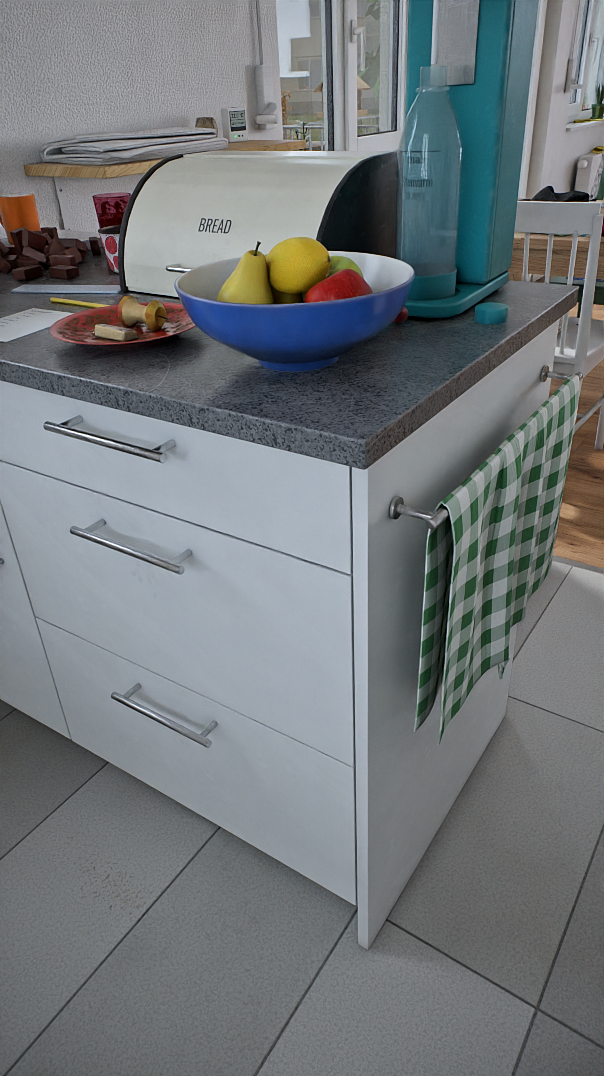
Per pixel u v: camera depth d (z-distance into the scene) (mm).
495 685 1438
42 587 1220
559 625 1846
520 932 1190
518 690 1656
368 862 1057
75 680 1313
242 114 2127
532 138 4502
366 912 1121
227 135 2120
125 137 1703
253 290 798
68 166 1645
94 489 1005
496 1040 1061
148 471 921
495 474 885
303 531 817
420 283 990
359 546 780
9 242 1643
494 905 1230
